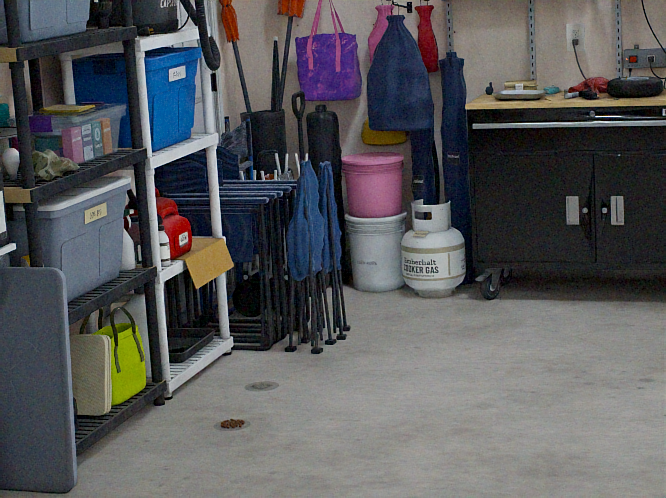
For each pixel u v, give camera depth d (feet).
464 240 25.014
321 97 25.574
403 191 26.192
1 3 16.937
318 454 17.789
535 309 23.724
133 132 19.270
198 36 20.966
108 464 17.874
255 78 26.561
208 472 17.411
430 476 16.869
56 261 17.617
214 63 20.861
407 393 19.888
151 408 19.902
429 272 24.568
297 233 21.737
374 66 24.883
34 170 17.097
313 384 20.526
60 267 17.668
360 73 25.715
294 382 20.668
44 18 17.255
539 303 24.075
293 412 19.389
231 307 25.006
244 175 25.337
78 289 18.138
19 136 16.590
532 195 23.769
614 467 16.802
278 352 22.180
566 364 20.741
